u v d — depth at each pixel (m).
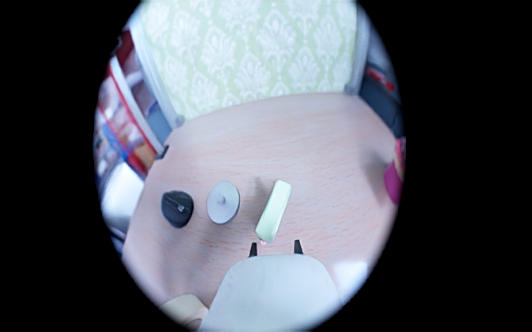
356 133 0.198
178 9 0.181
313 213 0.137
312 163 0.191
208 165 0.249
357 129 0.205
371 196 0.105
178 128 0.434
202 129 0.363
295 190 0.169
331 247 0.096
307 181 0.172
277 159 0.217
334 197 0.138
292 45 0.277
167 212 0.151
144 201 0.210
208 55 0.302
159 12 0.162
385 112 0.202
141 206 0.199
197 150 0.295
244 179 0.206
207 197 0.196
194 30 0.241
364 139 0.179
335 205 0.130
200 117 0.433
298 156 0.209
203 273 0.109
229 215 0.159
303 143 0.226
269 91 0.388
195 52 0.289
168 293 0.076
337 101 0.303
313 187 0.162
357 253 0.070
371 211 0.091
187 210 0.170
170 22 0.201
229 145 0.276
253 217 0.158
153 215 0.180
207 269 0.113
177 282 0.093
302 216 0.140
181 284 0.092
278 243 0.126
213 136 0.318
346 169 0.158
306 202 0.151
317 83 0.347
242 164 0.230
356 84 0.276
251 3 0.203
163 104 0.361
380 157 0.132
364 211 0.099
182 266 0.114
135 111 0.209
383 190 0.094
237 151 0.257
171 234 0.151
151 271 0.094
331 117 0.258
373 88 0.250
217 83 0.368
